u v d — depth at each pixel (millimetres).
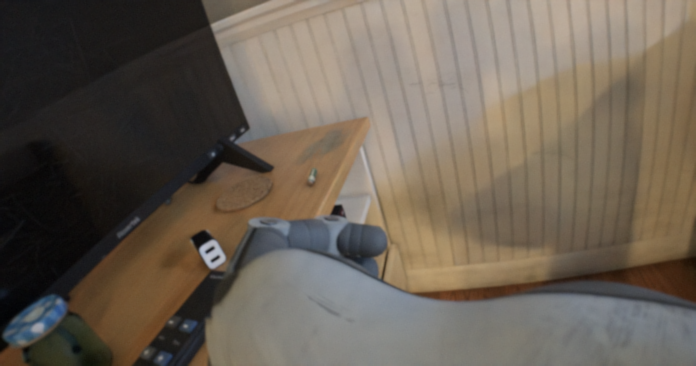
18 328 221
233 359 52
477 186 814
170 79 513
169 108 506
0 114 269
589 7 574
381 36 698
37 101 305
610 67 615
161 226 540
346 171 569
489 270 920
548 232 832
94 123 376
